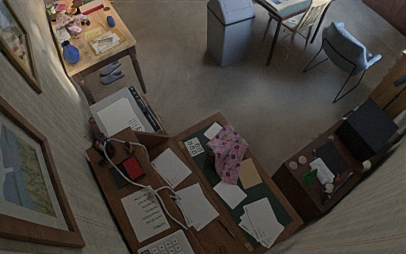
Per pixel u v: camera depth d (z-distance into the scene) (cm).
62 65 189.5
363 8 344.7
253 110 251.1
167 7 333.0
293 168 156.8
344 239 76.3
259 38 301.6
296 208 174.6
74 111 150.0
